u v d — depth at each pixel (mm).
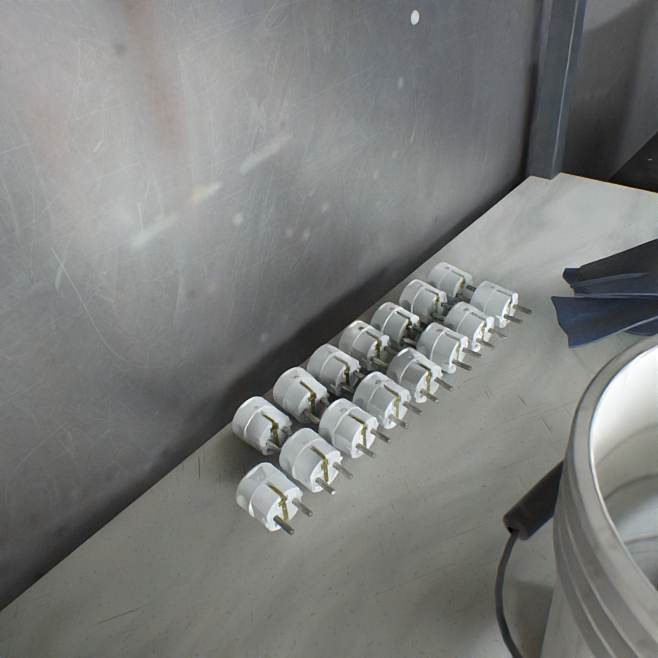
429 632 471
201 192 555
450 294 765
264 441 605
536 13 914
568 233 897
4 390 477
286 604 500
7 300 453
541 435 610
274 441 617
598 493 242
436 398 630
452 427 630
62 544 579
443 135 838
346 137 682
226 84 533
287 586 512
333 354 668
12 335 466
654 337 310
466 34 791
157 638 488
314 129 638
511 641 280
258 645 476
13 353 472
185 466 624
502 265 850
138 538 563
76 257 483
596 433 298
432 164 843
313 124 634
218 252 597
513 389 663
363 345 684
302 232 684
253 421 605
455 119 847
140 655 479
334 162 682
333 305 783
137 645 486
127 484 617
